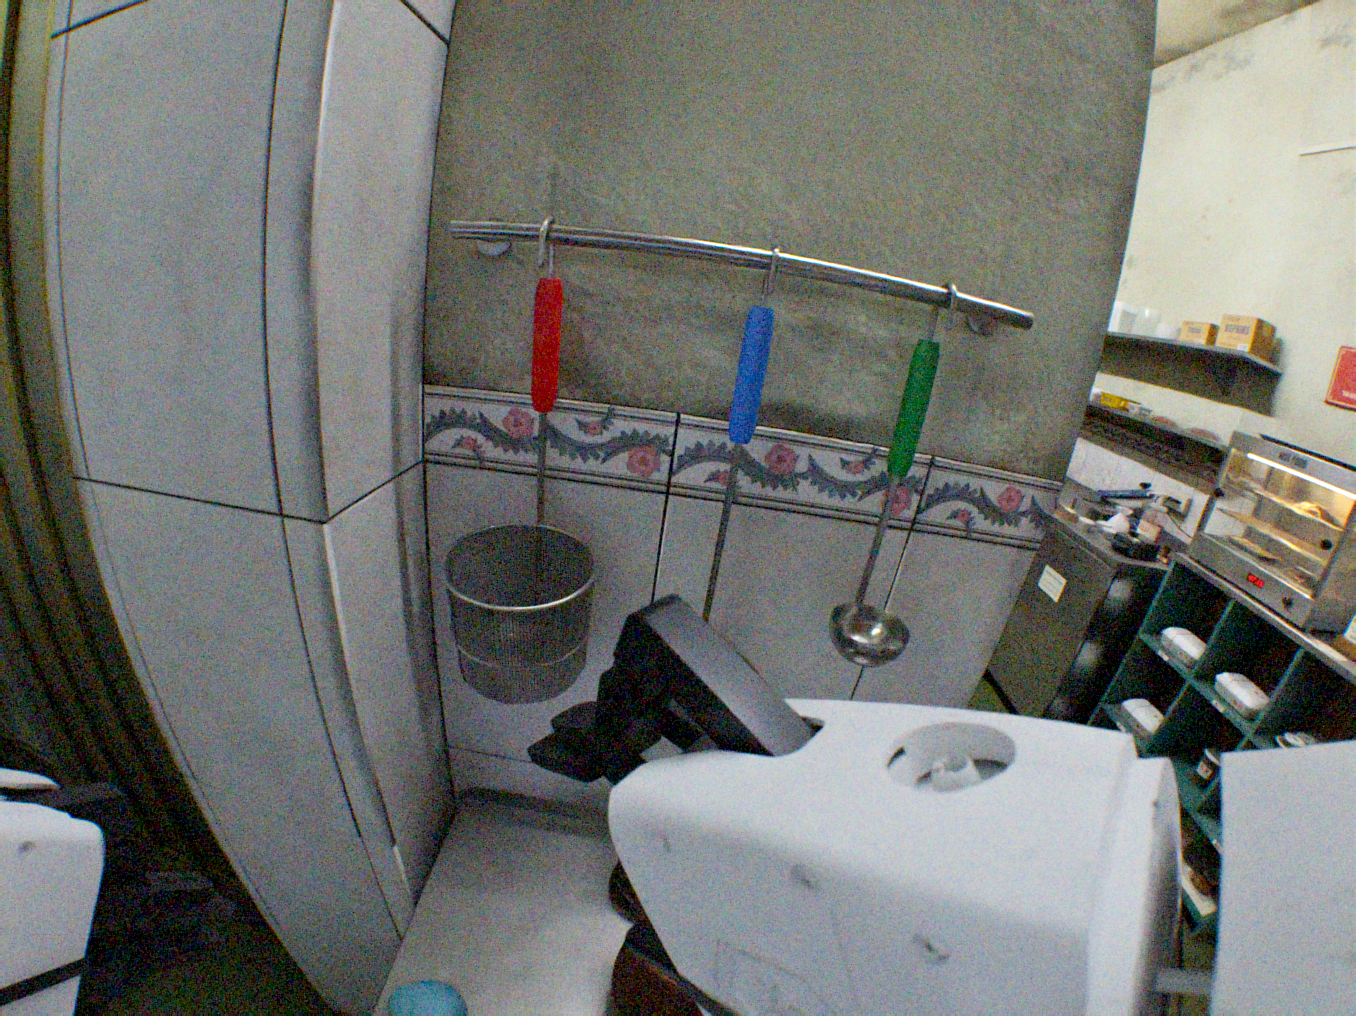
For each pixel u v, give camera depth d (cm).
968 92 36.3
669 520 53.2
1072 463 253.3
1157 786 5.7
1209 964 94.9
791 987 7.9
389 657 49.4
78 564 64.9
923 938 5.7
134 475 35.8
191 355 31.7
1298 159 108.7
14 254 45.4
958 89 36.3
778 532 53.1
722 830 8.3
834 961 6.8
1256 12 102.2
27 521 62.6
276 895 61.3
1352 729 90.8
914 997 5.8
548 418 49.6
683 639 11.3
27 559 65.9
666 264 44.2
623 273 44.6
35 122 38.4
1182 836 127.0
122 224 27.8
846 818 7.1
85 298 29.9
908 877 5.9
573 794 69.5
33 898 8.4
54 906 9.0
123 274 29.3
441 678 62.8
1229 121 135.5
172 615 41.3
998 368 45.6
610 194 42.0
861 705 10.5
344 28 24.5
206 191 27.2
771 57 36.7
